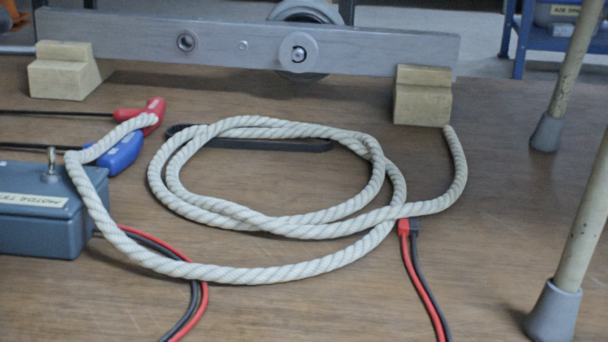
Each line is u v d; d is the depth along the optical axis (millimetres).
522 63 3434
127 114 793
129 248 531
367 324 495
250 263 558
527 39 3390
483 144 790
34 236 544
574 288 471
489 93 946
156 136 775
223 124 755
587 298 533
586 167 745
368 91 934
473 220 634
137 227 600
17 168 597
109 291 518
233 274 523
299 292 526
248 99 890
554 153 775
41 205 541
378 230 589
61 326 480
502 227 624
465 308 516
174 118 823
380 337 483
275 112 853
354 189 679
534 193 686
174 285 528
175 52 875
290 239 593
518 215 645
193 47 870
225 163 720
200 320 492
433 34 844
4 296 508
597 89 978
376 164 697
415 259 564
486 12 4836
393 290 533
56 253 548
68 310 496
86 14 868
